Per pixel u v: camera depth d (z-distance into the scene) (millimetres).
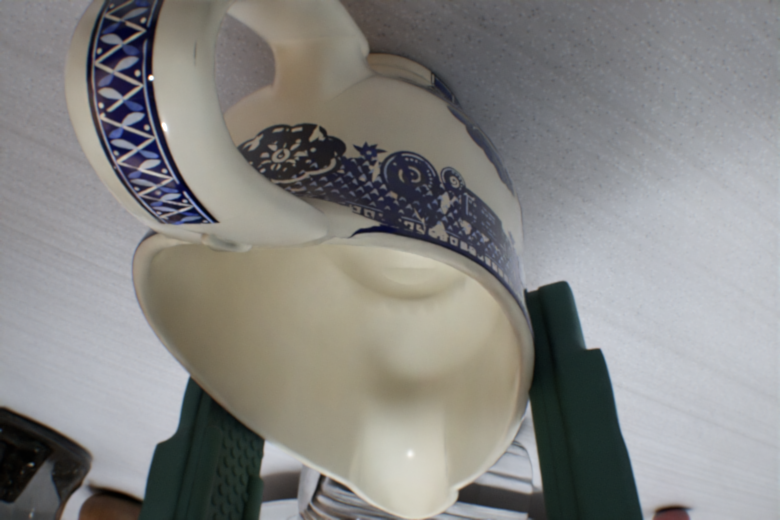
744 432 339
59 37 174
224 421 174
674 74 165
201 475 155
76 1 164
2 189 234
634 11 152
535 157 195
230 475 170
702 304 245
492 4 156
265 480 482
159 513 148
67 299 296
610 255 228
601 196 205
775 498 438
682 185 197
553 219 216
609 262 231
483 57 169
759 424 330
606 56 164
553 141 189
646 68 165
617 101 175
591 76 169
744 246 215
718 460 374
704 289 237
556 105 179
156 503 151
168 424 412
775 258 218
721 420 327
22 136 209
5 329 335
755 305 242
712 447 358
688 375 291
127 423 423
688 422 332
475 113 184
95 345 332
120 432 441
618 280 238
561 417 135
